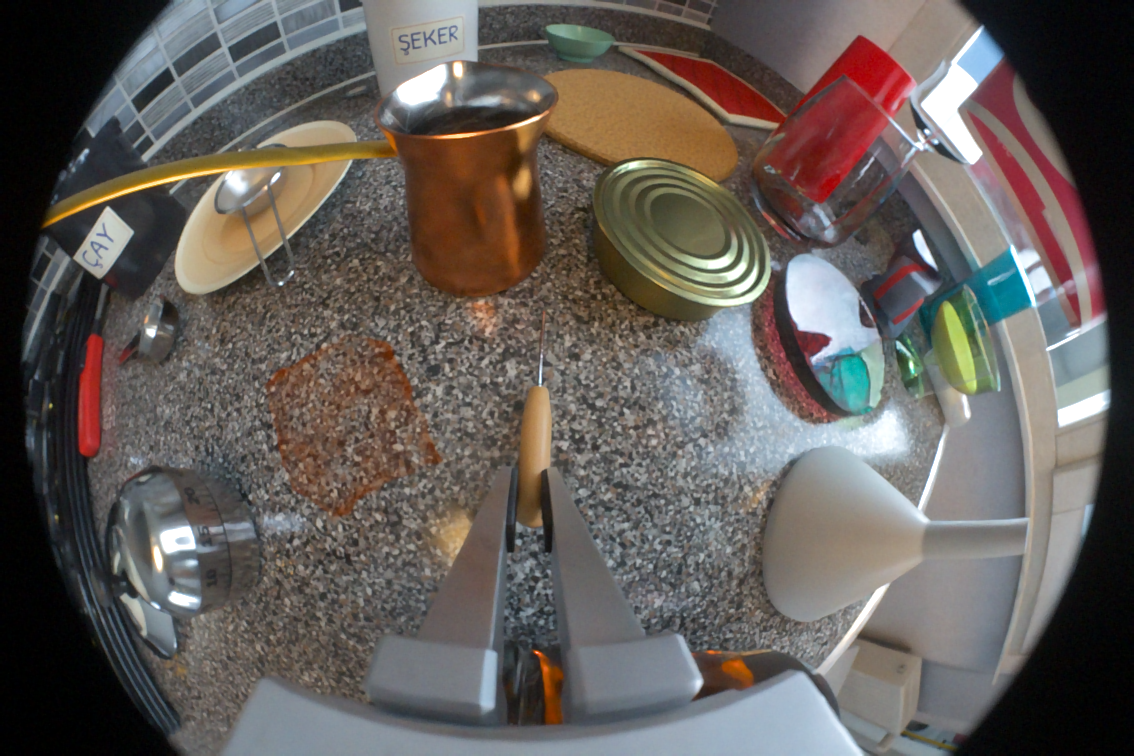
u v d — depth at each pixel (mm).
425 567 99
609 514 116
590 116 179
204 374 99
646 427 128
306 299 120
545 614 100
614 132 175
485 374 124
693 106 215
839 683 234
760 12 197
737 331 150
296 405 107
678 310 132
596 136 171
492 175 82
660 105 203
